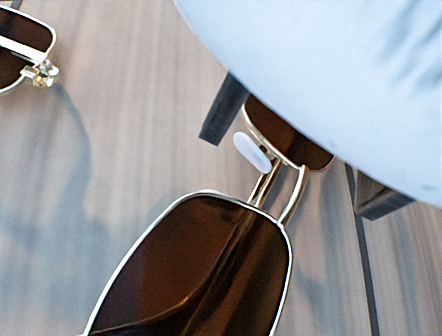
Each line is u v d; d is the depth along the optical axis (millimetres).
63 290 72
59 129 87
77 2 107
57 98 90
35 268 72
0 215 74
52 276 72
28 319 67
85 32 103
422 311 99
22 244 73
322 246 97
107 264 77
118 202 84
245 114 88
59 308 70
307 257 94
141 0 116
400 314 96
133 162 90
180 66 108
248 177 99
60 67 95
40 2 102
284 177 103
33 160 81
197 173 94
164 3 119
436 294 103
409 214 114
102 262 77
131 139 92
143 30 110
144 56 106
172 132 97
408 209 115
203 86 108
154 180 90
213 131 57
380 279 99
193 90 106
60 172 83
